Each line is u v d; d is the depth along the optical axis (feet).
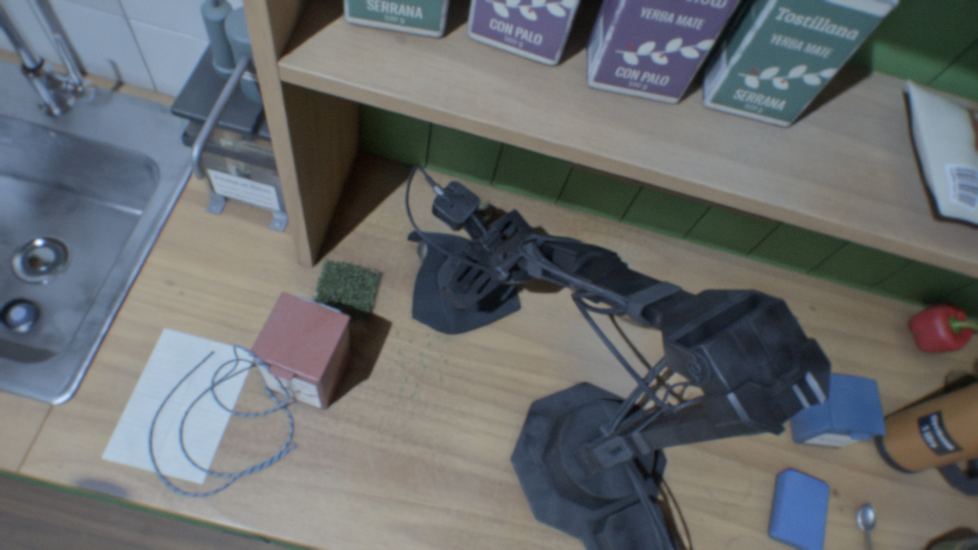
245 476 2.664
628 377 3.140
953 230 2.083
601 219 3.518
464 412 2.932
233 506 2.607
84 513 5.085
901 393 3.357
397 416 2.875
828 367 1.643
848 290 3.588
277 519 2.614
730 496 2.967
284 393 2.774
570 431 2.696
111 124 3.264
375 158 3.447
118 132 3.251
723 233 3.411
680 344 1.706
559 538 2.763
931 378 3.428
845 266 3.435
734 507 2.947
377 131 3.278
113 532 5.062
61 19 3.060
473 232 2.670
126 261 2.967
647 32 1.859
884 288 3.534
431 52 2.041
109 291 2.894
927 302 3.562
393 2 1.940
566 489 2.703
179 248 3.046
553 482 2.817
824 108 2.230
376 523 2.669
